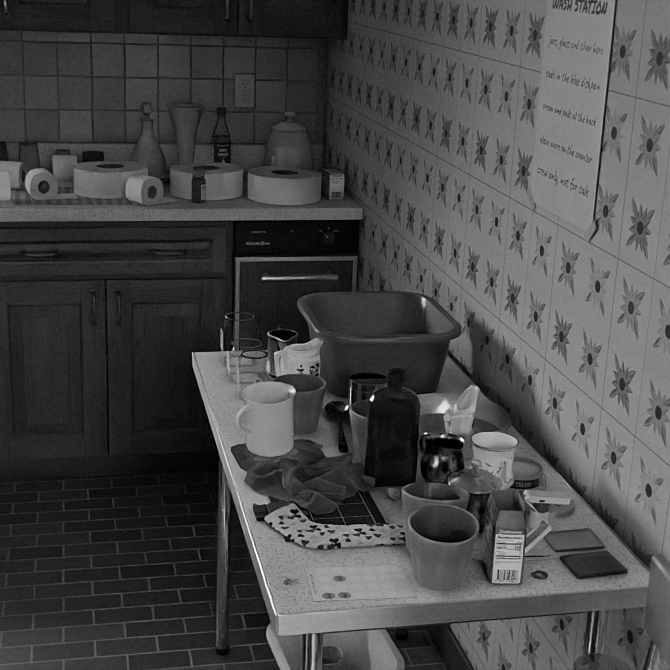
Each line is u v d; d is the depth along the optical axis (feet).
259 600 10.697
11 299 12.026
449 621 5.864
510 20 8.160
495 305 8.597
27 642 9.907
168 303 12.400
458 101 9.292
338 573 6.054
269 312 12.600
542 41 7.622
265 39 13.703
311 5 12.675
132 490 12.767
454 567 5.845
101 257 12.115
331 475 6.999
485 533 6.153
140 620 10.300
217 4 12.454
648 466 6.357
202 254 12.315
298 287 12.585
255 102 13.891
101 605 10.510
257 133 14.002
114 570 11.110
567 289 7.338
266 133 14.024
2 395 12.297
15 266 11.937
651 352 6.291
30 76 13.290
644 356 6.369
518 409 8.204
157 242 12.189
